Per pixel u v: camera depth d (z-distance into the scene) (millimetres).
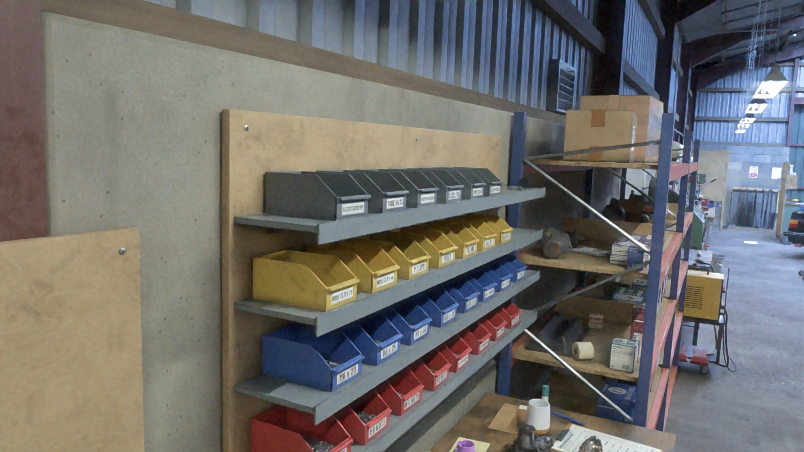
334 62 1501
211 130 995
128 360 864
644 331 2198
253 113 1048
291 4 1454
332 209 1019
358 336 1201
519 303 2720
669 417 4311
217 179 1017
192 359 1004
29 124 730
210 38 1137
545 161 2357
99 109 812
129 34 845
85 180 803
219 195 1025
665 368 3594
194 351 1006
